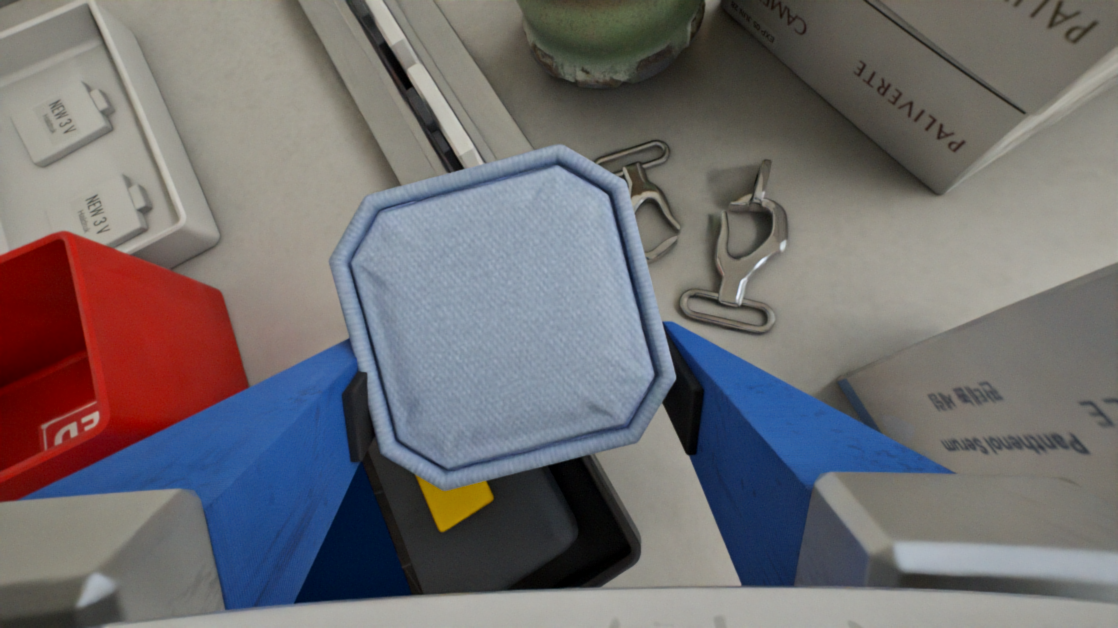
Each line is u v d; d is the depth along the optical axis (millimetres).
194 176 252
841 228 197
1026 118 155
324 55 268
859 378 163
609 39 189
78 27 279
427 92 189
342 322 219
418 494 166
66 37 281
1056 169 192
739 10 227
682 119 223
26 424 222
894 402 150
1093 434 96
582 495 179
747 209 202
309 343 219
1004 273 184
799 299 192
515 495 161
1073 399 96
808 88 218
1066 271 181
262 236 239
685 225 208
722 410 82
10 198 261
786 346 187
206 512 53
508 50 251
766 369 186
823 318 188
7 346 209
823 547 53
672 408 104
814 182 205
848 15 183
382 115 243
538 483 162
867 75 190
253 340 223
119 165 259
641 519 177
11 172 266
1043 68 143
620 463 184
